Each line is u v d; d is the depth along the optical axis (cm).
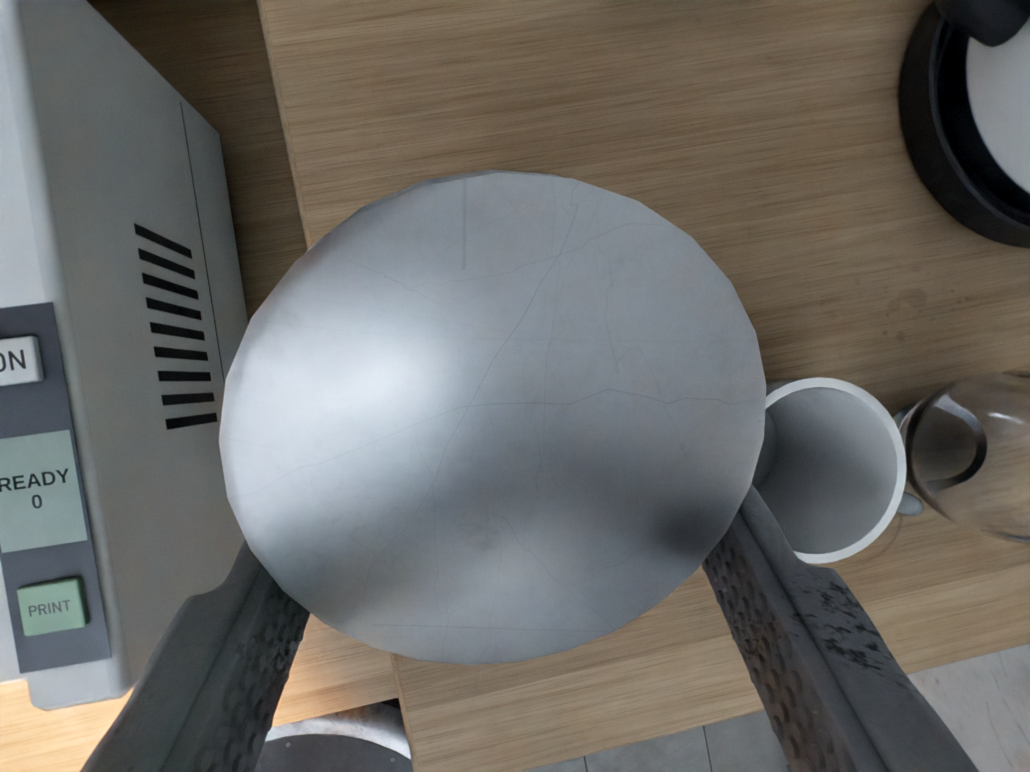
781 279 31.5
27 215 22.8
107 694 23.6
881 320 32.1
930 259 32.3
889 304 32.1
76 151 25.4
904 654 32.7
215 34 43.6
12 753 43.5
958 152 30.6
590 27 30.2
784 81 31.2
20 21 23.1
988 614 33.1
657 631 31.3
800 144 31.4
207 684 7.8
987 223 31.1
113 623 23.8
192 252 35.5
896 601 32.6
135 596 25.2
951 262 32.4
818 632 8.0
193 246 35.8
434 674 30.3
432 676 30.3
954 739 6.7
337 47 29.1
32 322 22.9
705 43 30.8
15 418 22.9
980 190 30.9
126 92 30.4
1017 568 33.2
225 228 41.4
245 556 9.9
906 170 32.0
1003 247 32.7
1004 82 27.0
